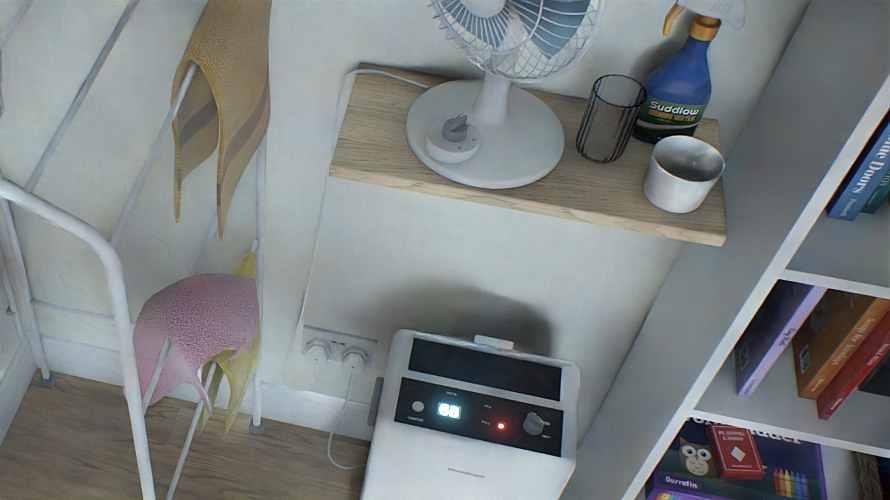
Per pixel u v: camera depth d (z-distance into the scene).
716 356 1.283
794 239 1.110
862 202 1.185
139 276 1.957
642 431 1.540
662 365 1.503
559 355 1.817
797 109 1.156
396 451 1.626
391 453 1.635
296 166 1.628
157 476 2.113
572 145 1.326
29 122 1.709
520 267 1.672
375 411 1.702
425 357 1.671
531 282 1.693
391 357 1.681
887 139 1.114
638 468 1.520
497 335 1.818
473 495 1.669
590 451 1.872
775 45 1.261
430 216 1.636
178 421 2.201
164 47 1.512
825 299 1.382
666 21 1.208
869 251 1.179
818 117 1.088
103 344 2.173
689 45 1.221
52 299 2.093
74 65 1.585
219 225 1.181
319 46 1.438
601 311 1.703
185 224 1.806
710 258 1.373
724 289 1.287
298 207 1.699
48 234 1.930
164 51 1.517
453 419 1.592
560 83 1.383
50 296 2.086
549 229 1.592
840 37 1.072
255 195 1.703
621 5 1.273
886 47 0.954
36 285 2.069
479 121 1.295
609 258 1.606
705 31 1.194
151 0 1.452
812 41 1.152
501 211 1.589
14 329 2.143
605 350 1.775
